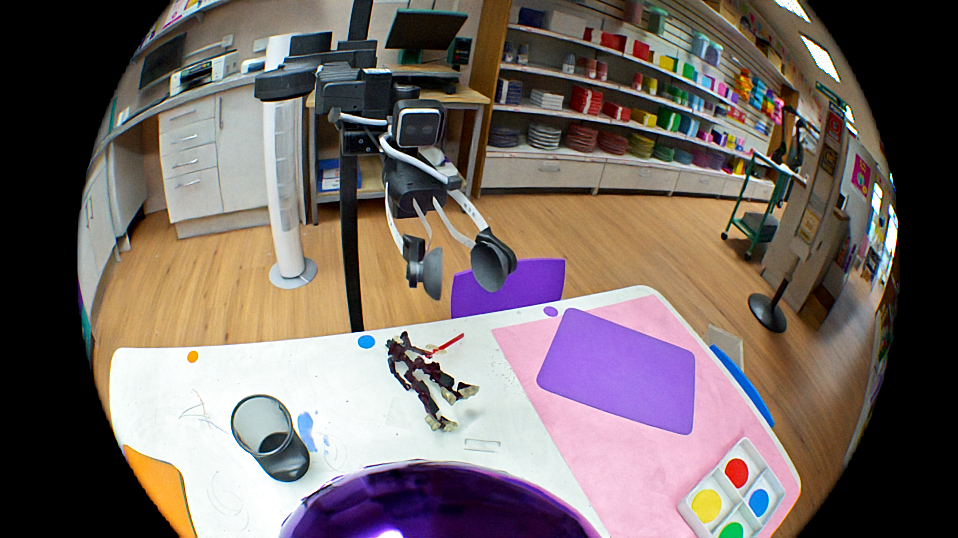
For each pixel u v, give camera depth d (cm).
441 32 174.3
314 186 180.3
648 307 80.5
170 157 126.9
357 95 37.8
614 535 36.8
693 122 289.7
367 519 21.3
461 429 50.4
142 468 20.1
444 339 64.6
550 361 63.5
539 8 213.6
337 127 41.8
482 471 29.8
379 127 42.5
